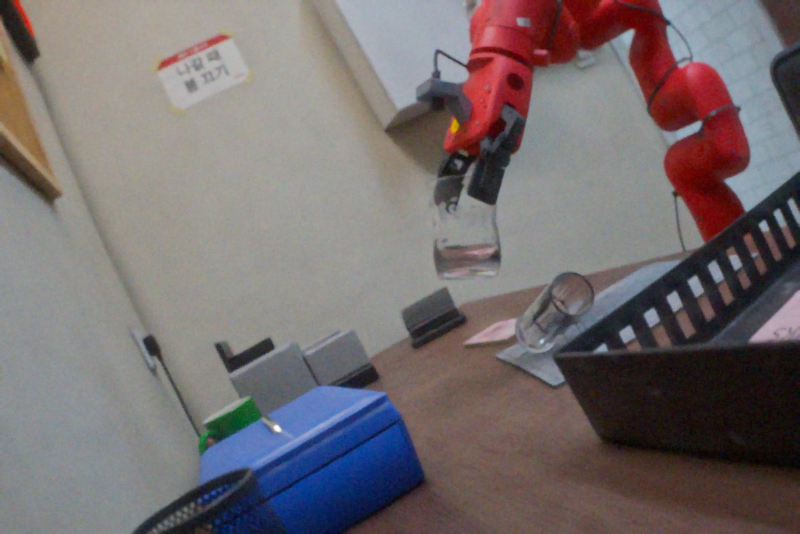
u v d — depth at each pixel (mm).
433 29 1533
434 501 442
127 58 1476
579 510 319
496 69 656
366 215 1594
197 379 1448
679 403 293
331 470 466
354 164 1600
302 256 1543
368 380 1122
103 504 475
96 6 1465
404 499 476
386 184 1615
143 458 718
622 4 972
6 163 709
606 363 335
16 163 744
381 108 1565
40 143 935
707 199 1026
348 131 1605
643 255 1790
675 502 273
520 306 1083
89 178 1426
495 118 640
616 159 1802
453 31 1546
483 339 925
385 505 483
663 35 1017
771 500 226
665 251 1813
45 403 467
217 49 1539
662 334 524
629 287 748
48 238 794
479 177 635
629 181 1806
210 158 1509
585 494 333
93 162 1432
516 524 343
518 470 418
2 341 432
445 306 1267
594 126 1795
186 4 1529
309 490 460
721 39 2568
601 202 1771
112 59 1466
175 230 1470
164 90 1495
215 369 1461
